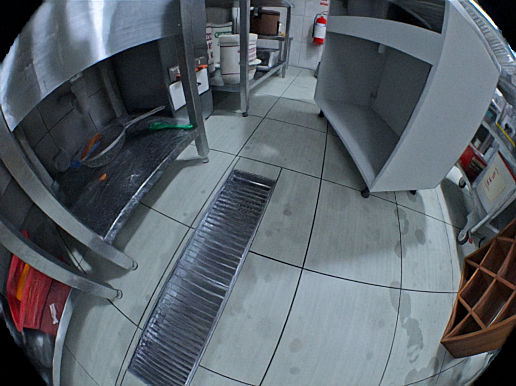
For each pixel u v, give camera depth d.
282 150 0.850
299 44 1.832
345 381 0.259
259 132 0.942
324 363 0.312
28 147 0.242
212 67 1.048
